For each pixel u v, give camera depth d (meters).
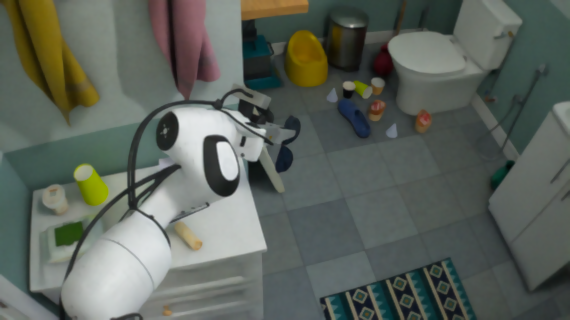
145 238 0.550
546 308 1.755
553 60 1.805
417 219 2.082
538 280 1.679
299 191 2.166
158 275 0.551
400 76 2.283
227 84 1.081
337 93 2.611
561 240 1.507
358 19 2.481
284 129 0.982
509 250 1.967
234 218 1.134
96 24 0.822
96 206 1.132
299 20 2.647
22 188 1.120
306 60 2.748
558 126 1.446
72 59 0.830
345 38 2.542
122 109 1.041
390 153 2.337
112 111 1.035
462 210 2.119
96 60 0.896
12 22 0.688
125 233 0.542
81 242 0.558
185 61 0.885
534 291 1.818
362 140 2.386
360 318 1.755
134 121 1.087
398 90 2.483
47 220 1.094
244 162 1.367
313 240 2.000
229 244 1.086
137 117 1.079
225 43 0.974
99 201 1.130
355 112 2.499
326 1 2.574
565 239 1.481
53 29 0.715
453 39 2.392
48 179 1.160
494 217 2.073
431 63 2.150
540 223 1.642
